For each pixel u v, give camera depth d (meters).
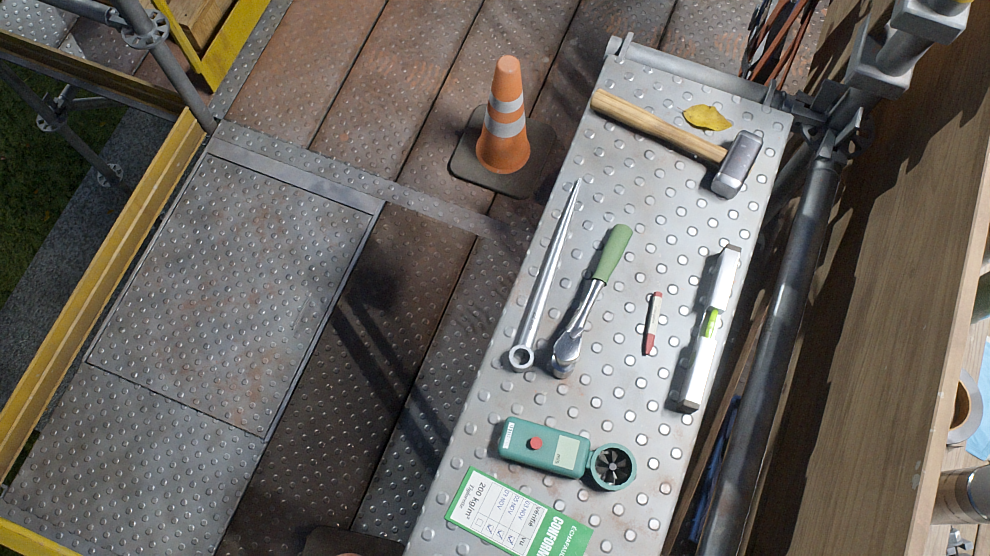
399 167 2.272
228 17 2.250
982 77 0.941
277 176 2.264
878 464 0.834
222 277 2.160
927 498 0.731
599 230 1.118
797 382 1.202
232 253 2.184
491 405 1.034
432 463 1.984
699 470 1.621
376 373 2.064
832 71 1.184
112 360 2.083
